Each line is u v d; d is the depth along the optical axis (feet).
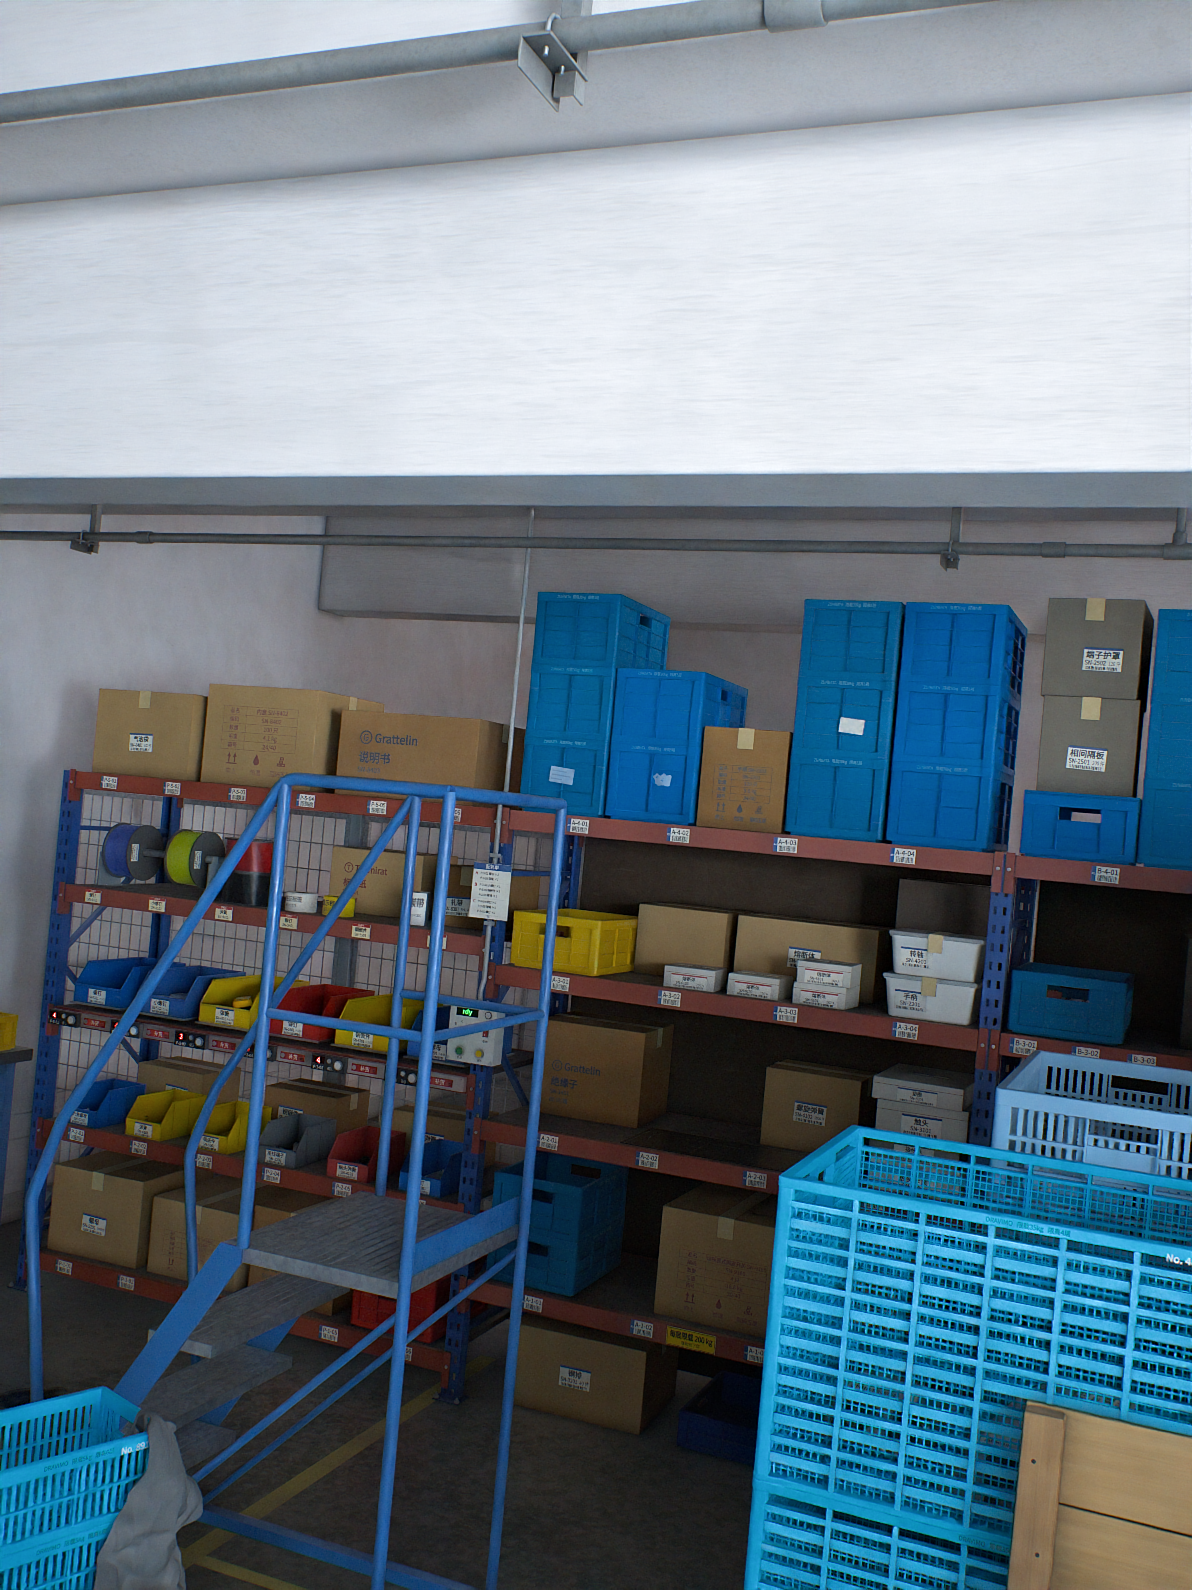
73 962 20.507
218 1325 9.822
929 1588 6.843
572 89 5.226
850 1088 14.866
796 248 5.813
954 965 13.583
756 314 5.863
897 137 5.680
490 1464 13.765
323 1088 17.552
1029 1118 8.336
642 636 15.713
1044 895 15.080
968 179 5.570
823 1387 7.057
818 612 14.240
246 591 23.426
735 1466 14.202
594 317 6.128
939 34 5.061
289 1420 14.331
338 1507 12.667
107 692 17.429
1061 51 5.098
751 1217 14.461
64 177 6.952
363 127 6.154
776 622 22.207
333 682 25.906
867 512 14.090
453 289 6.385
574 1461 13.991
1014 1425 6.761
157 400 6.959
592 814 15.052
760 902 16.200
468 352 6.344
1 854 19.132
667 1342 14.307
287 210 6.728
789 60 5.318
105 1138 16.945
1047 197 5.458
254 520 23.471
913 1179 8.454
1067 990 14.373
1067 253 5.422
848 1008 14.037
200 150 6.521
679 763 14.705
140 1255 17.000
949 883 14.508
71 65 6.306
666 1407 15.490
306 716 16.376
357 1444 13.930
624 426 6.056
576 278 6.167
